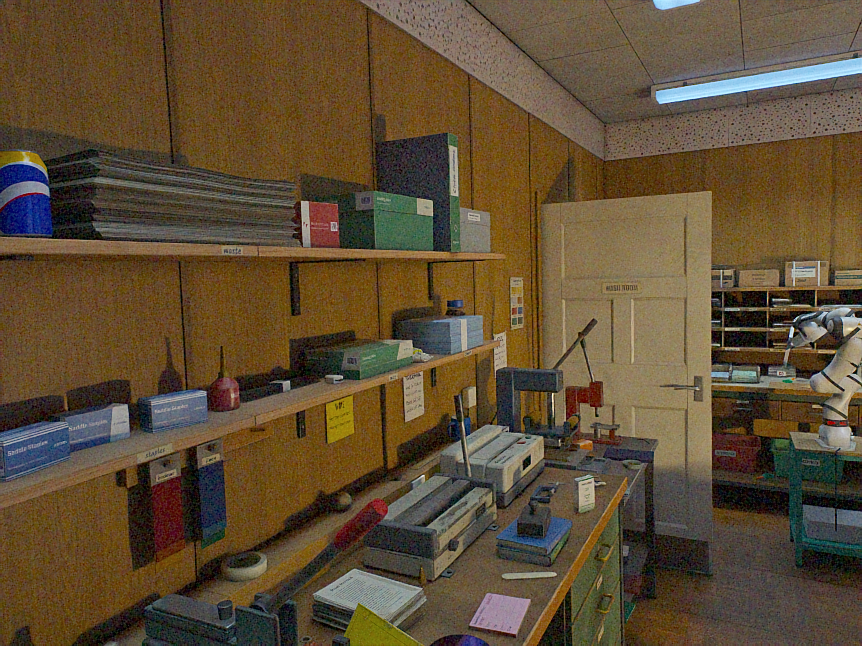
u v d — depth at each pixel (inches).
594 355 143.92
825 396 160.64
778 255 185.39
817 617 120.94
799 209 182.23
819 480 168.01
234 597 54.94
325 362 67.88
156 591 53.93
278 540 65.28
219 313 59.77
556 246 145.23
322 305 73.81
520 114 134.45
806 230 181.85
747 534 157.36
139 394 52.21
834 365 137.41
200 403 48.91
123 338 50.88
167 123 54.58
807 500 178.72
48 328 45.65
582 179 181.67
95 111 48.80
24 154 36.41
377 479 84.71
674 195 133.92
